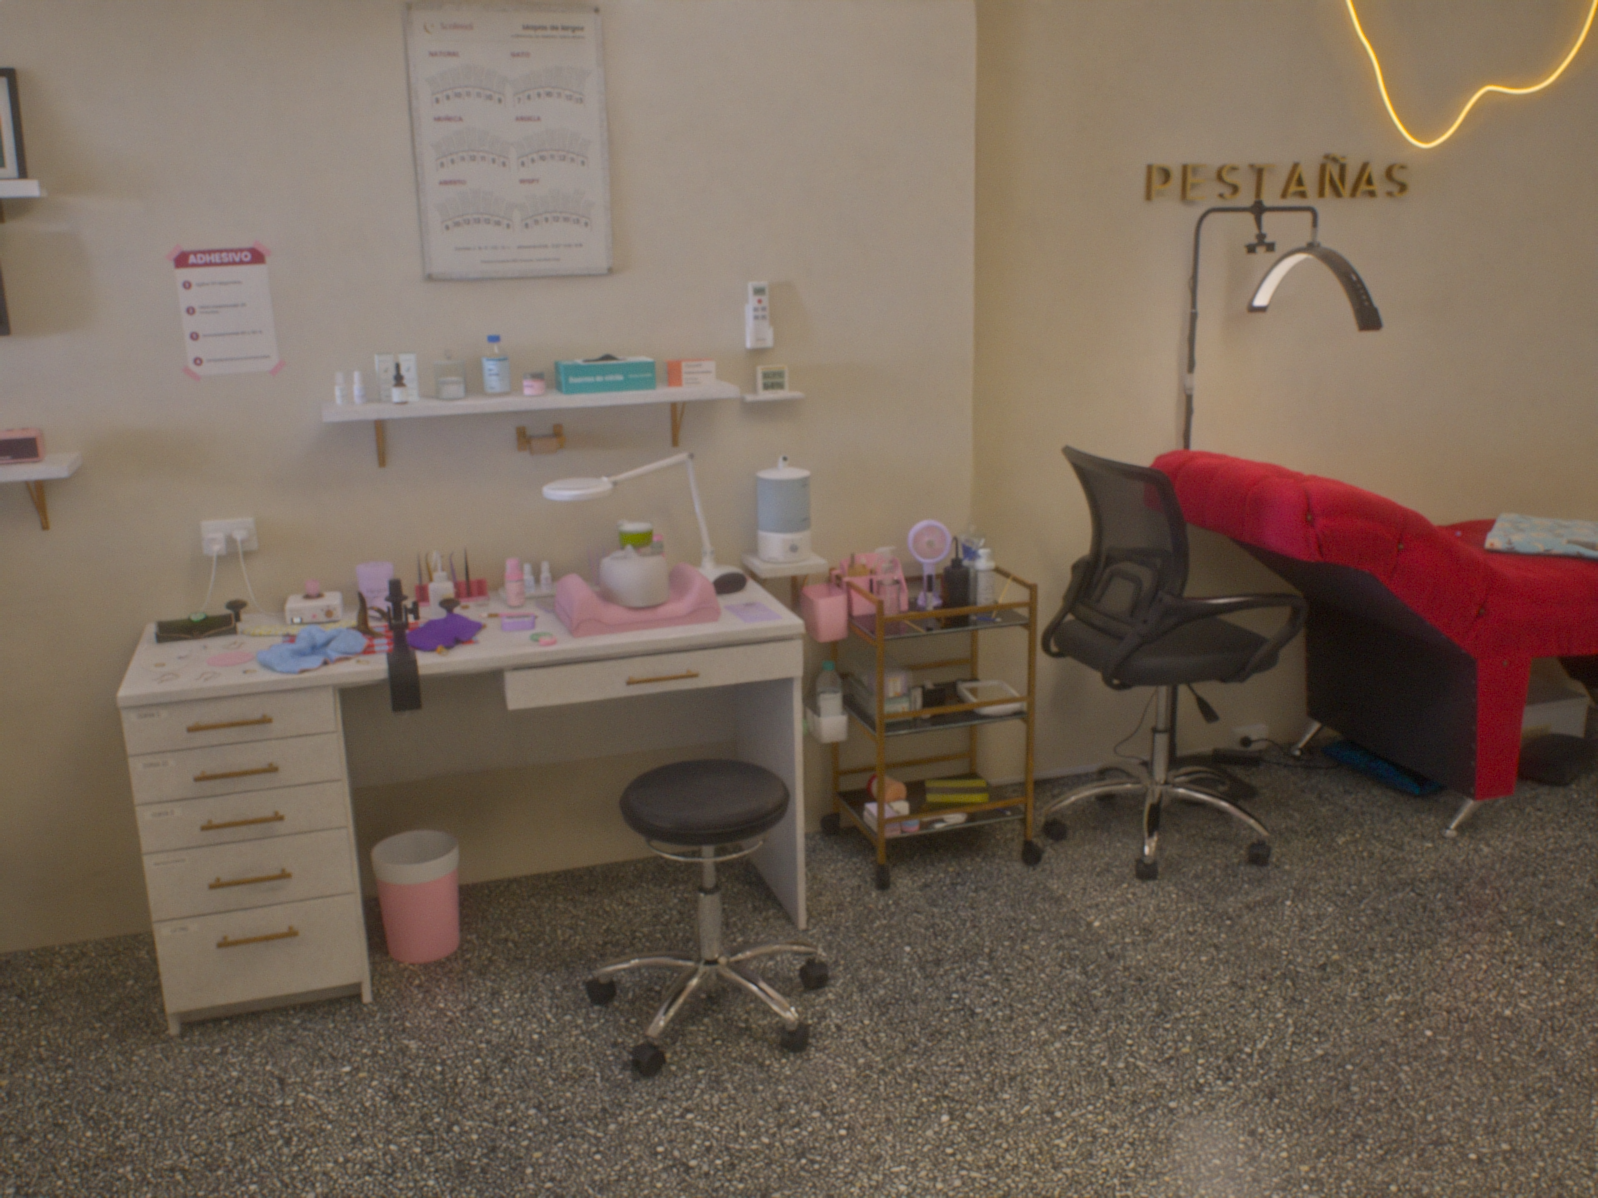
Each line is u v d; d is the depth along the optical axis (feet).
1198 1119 8.769
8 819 10.836
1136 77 12.623
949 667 13.005
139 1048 9.736
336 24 10.235
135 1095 9.206
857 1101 9.023
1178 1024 9.798
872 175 11.702
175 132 10.085
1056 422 13.187
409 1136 8.754
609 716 12.092
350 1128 8.840
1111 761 14.267
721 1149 8.583
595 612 10.212
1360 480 14.384
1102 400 13.279
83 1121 8.942
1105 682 11.558
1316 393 13.978
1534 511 15.171
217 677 9.479
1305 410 13.986
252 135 10.240
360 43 10.313
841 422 12.129
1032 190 12.577
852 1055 9.519
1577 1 13.834
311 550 11.052
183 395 10.510
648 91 11.006
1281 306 13.625
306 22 10.173
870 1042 9.665
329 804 9.777
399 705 9.677
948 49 11.645
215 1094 9.206
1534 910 11.252
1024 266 12.724
